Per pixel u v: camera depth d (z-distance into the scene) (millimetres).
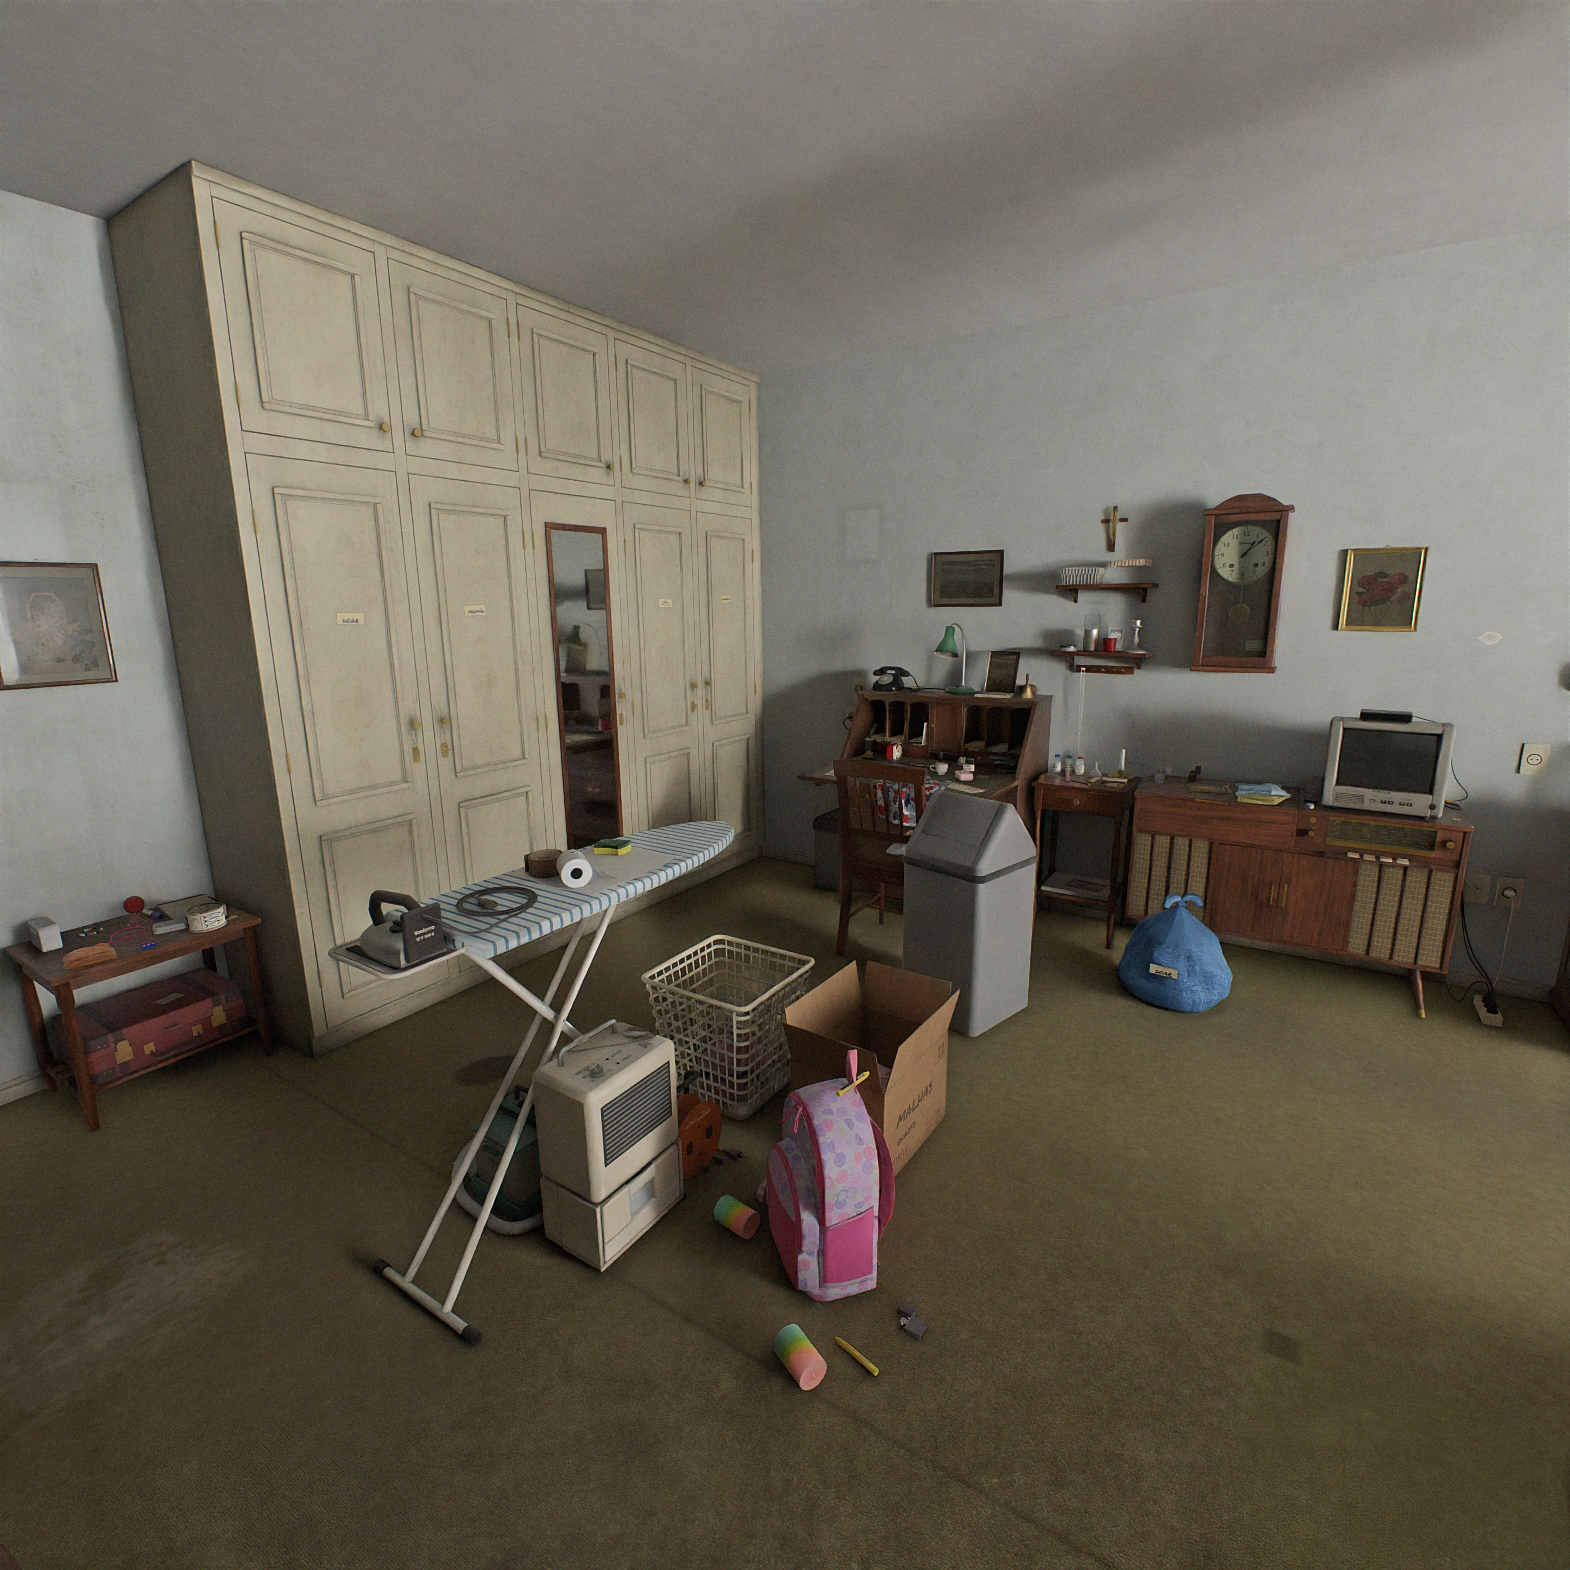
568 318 3407
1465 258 2876
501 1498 1432
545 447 3384
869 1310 1817
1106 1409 1580
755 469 4608
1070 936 3845
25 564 2507
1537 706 3001
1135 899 3517
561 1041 2972
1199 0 1699
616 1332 1769
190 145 2179
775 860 5049
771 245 2885
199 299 2351
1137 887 3503
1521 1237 1980
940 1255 1970
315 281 2561
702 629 4370
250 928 2782
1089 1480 1450
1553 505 2874
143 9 1671
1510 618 2997
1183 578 3571
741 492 4524
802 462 4482
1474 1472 1441
